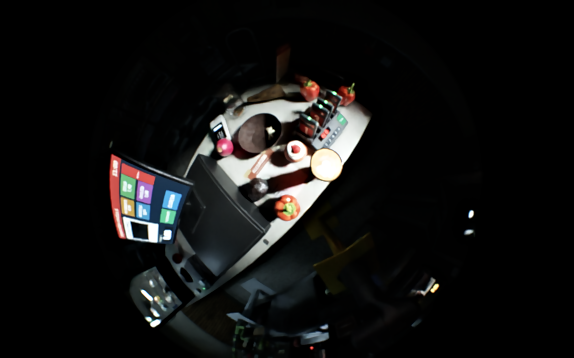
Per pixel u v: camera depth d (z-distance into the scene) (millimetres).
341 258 357
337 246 539
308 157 361
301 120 264
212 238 282
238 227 272
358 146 1227
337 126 322
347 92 279
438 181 455
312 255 1198
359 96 349
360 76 353
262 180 324
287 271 1217
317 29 507
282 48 215
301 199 354
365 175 1188
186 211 282
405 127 957
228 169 398
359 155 1218
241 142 353
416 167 950
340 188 1227
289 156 313
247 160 389
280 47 203
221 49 1118
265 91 346
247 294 1248
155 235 149
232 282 1305
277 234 354
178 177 176
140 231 100
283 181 365
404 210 609
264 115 352
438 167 467
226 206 281
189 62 843
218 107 1606
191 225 286
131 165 64
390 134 1149
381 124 1183
